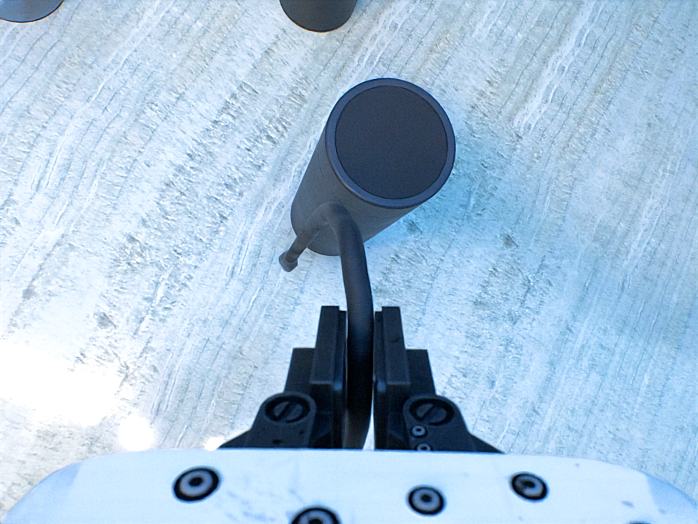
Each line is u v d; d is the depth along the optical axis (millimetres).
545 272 529
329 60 512
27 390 434
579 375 523
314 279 486
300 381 135
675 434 535
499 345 512
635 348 538
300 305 482
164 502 75
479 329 510
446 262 511
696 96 584
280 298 479
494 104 539
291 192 491
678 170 570
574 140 551
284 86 501
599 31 571
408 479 78
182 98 483
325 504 74
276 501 74
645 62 577
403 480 78
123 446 443
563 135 549
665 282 552
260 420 113
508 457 82
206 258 471
